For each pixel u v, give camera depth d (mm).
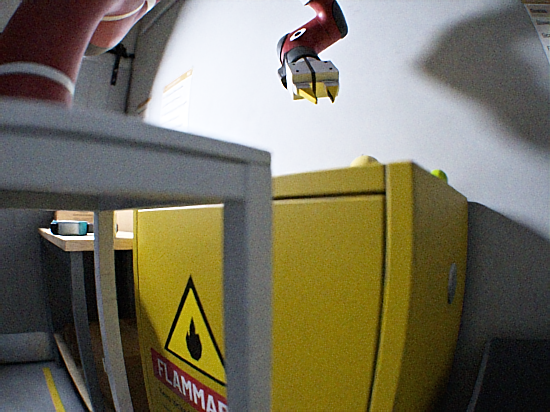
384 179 268
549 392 339
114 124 164
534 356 397
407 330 246
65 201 452
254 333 254
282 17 960
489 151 533
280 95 967
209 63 1265
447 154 607
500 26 457
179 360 522
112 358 502
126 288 1899
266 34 1016
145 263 611
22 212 1464
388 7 676
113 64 1920
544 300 424
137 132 176
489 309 524
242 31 1113
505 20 441
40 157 131
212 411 453
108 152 163
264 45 1022
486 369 472
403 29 655
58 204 442
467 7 510
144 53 1865
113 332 510
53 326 1575
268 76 1006
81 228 815
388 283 262
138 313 650
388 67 700
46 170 134
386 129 717
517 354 431
